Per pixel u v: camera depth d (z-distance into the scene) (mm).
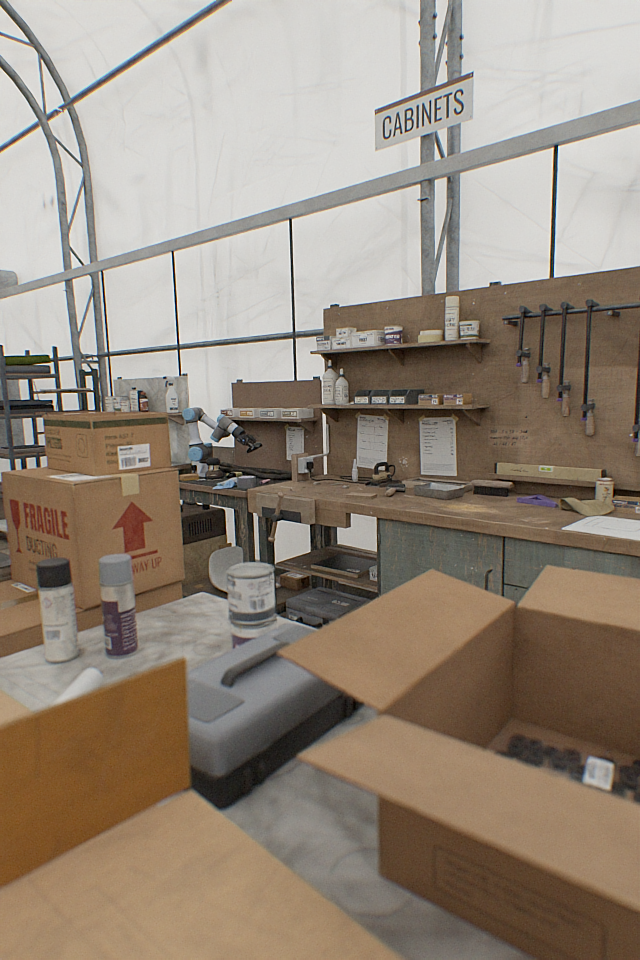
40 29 5076
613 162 2801
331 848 727
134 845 638
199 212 4704
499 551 2342
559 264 3011
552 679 941
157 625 1431
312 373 4167
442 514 2467
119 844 640
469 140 3222
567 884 549
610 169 2811
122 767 657
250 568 1205
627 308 2406
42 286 5821
